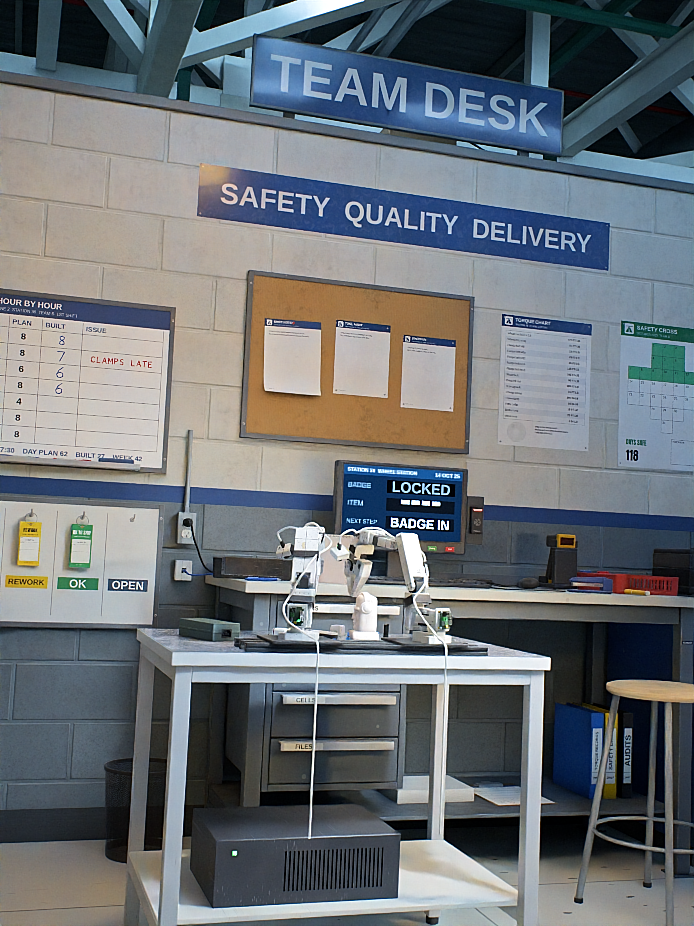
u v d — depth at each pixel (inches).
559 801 148.28
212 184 158.77
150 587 151.55
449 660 98.50
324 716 131.17
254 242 160.15
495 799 147.01
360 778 131.98
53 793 146.99
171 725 91.32
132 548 151.17
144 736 112.26
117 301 152.63
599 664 167.65
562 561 156.41
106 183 154.50
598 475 174.38
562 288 174.82
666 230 181.03
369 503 155.13
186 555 154.26
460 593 135.66
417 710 162.88
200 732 153.25
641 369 177.81
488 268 171.03
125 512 151.21
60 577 148.11
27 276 150.34
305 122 163.17
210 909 94.50
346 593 131.32
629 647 166.05
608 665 171.42
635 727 163.10
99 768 148.94
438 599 136.64
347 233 164.42
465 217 170.34
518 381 171.16
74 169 153.16
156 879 102.26
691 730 145.57
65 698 148.22
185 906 95.01
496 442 169.51
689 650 146.27
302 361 160.06
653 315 179.26
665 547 177.11
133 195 155.36
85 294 152.48
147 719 112.46
